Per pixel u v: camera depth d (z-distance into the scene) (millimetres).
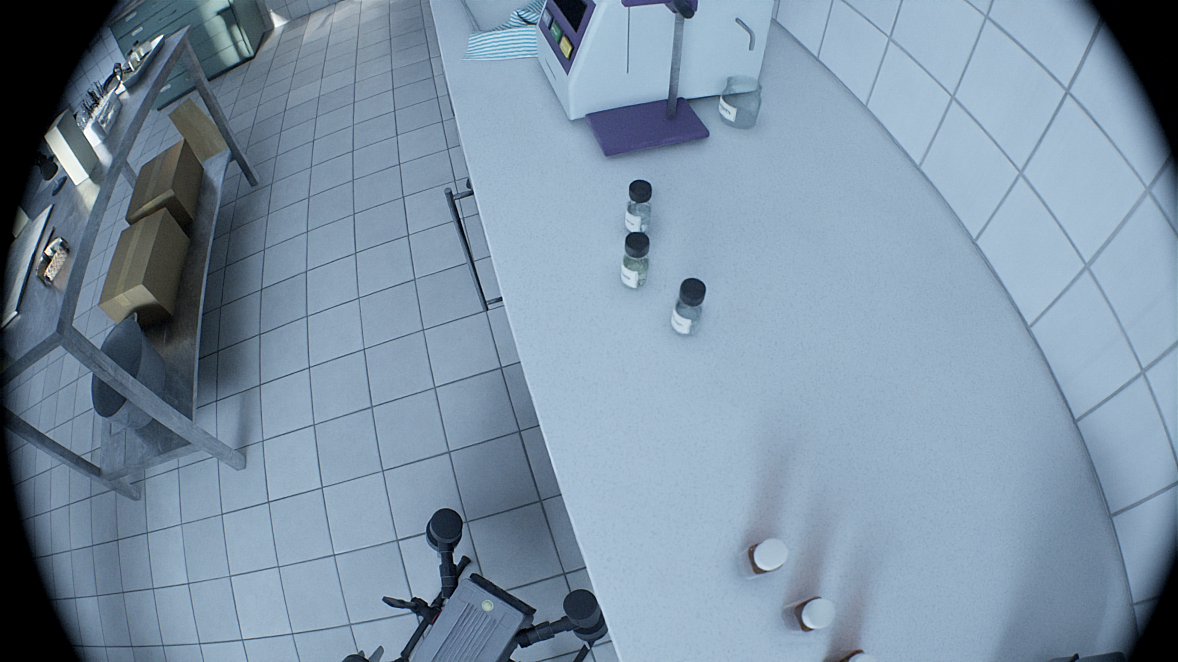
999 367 556
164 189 1407
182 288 1441
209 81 2548
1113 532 444
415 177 1934
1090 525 452
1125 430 422
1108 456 456
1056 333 529
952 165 638
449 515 966
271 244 1813
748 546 476
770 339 574
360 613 1239
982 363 559
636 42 632
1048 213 490
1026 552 449
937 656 410
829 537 477
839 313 589
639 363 562
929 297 601
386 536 1341
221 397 1521
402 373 1560
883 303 596
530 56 823
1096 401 472
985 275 621
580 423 533
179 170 1488
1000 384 546
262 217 1885
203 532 1307
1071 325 498
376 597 1263
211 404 1509
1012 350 567
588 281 608
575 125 733
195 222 1582
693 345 571
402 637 1217
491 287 1693
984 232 621
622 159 698
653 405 541
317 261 1763
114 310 1239
